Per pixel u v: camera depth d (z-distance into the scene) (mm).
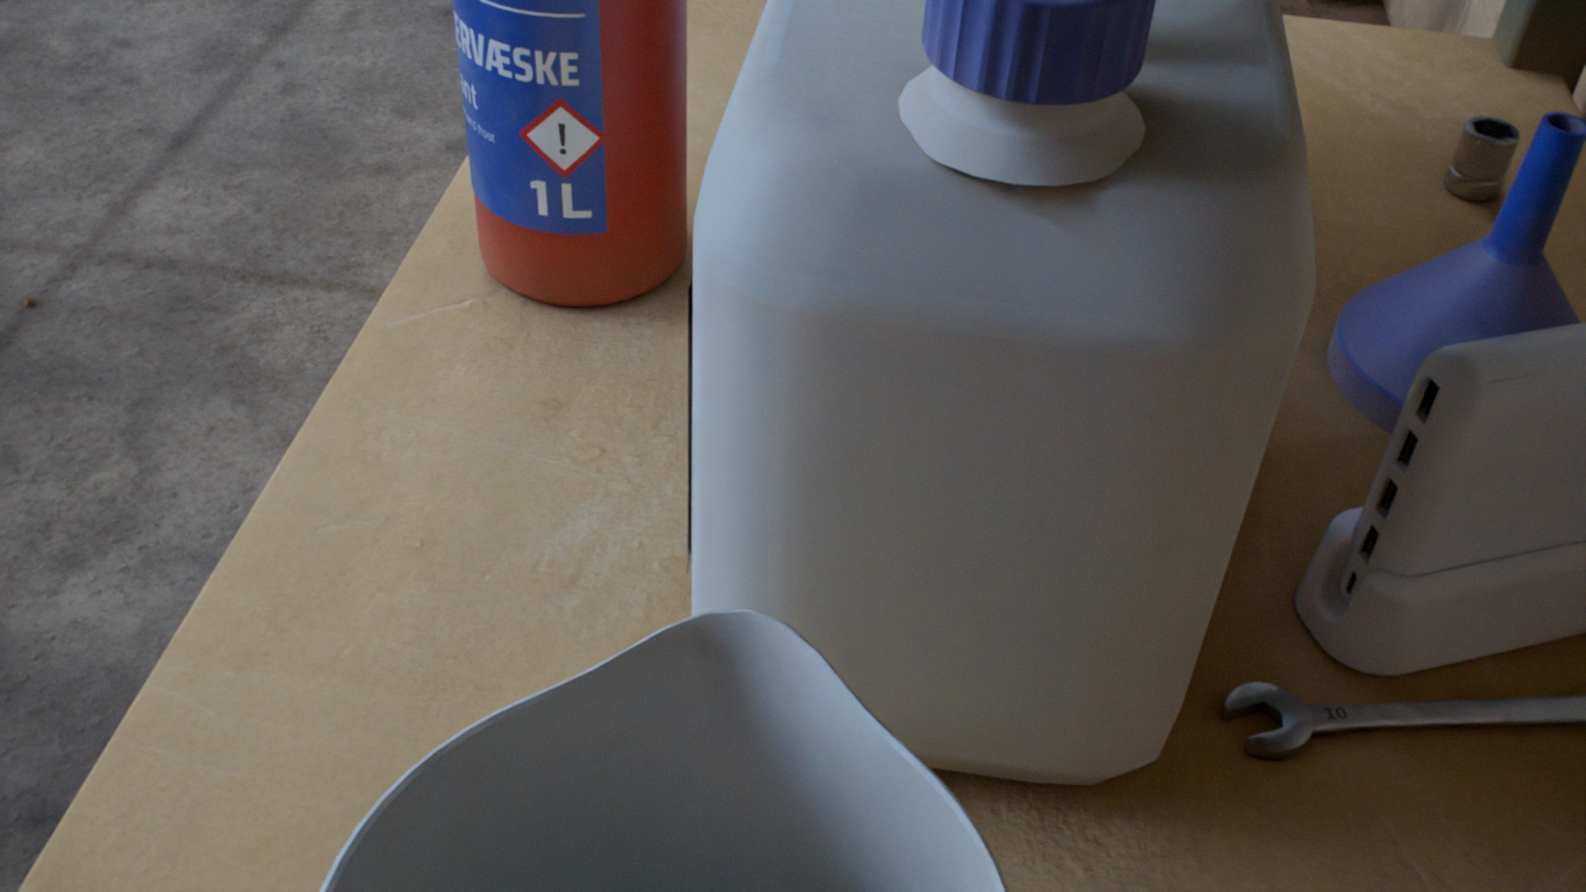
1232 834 439
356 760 443
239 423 835
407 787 261
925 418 352
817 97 340
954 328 335
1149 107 345
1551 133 528
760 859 310
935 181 326
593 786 295
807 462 367
